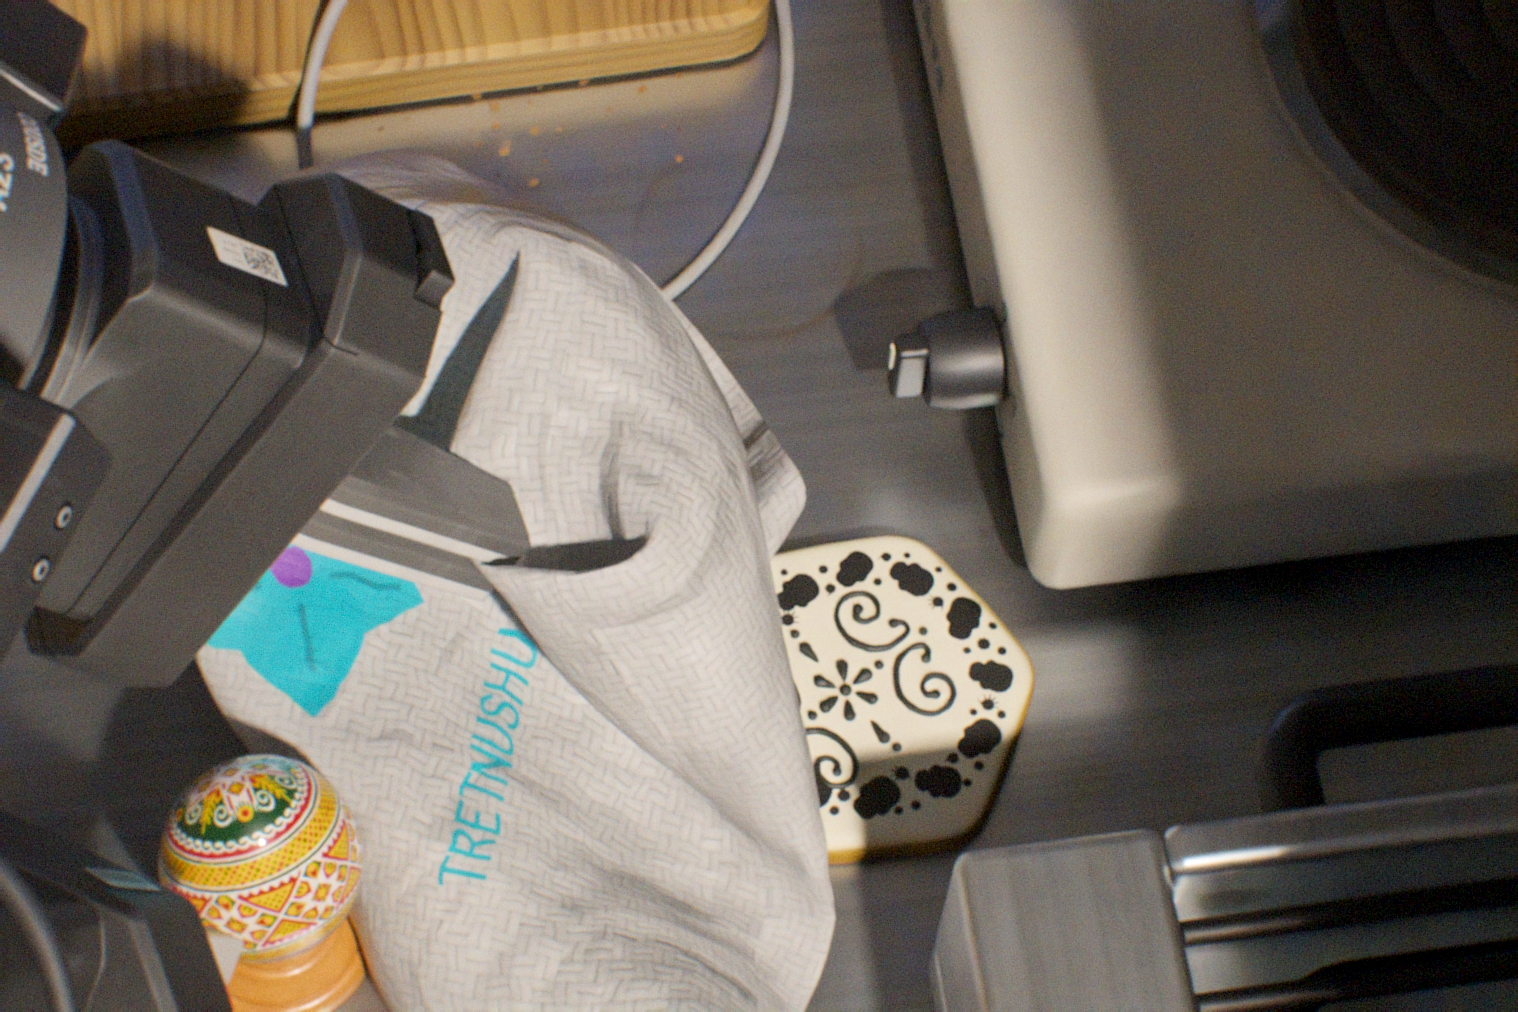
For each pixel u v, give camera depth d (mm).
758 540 790
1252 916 745
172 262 678
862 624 851
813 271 905
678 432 776
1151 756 851
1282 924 745
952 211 914
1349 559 876
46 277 659
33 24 759
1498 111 848
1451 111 848
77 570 714
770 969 805
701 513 765
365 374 698
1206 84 861
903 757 836
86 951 610
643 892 802
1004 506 878
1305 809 756
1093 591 869
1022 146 851
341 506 735
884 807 831
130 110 898
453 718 806
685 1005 766
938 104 897
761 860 814
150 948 615
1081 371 825
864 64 933
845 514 875
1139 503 815
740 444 795
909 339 843
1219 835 751
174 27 904
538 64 914
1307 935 801
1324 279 839
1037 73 860
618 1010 767
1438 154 842
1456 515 845
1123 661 861
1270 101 860
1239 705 858
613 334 781
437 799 792
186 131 911
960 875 747
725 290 901
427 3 911
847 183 917
